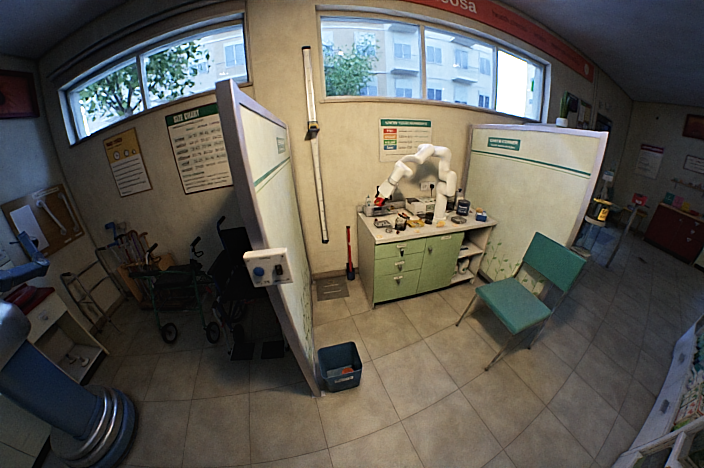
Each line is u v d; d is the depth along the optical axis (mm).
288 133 1370
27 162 627
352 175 1669
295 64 1192
